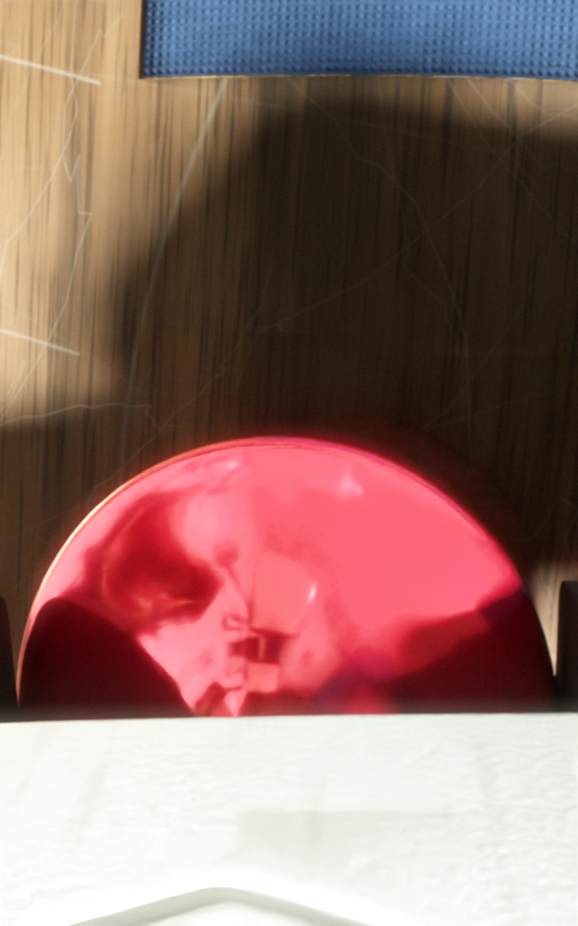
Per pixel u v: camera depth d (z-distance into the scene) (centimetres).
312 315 18.4
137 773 6.2
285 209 18.1
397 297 18.0
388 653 12.5
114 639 13.5
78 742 6.6
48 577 14.1
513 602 12.6
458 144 17.1
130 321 19.3
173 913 5.2
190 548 13.1
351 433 14.3
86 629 13.8
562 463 17.9
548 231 17.0
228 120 17.9
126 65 18.1
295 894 5.1
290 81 17.5
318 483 12.7
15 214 19.3
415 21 16.6
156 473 13.4
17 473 20.5
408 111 17.1
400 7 16.6
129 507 13.5
